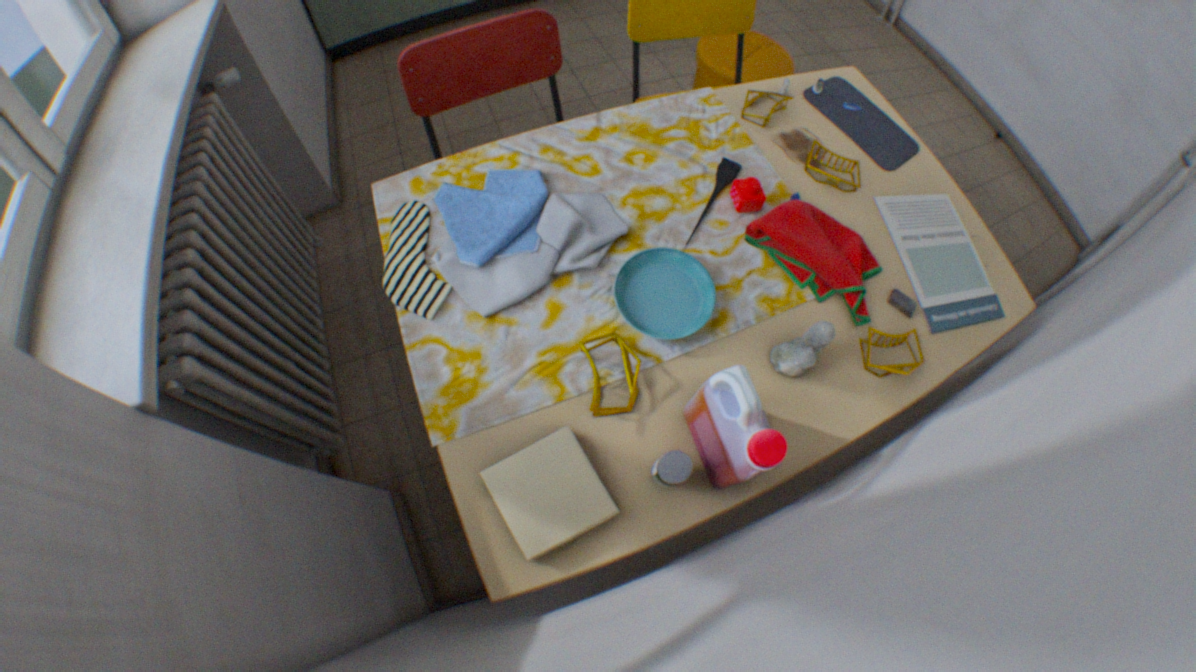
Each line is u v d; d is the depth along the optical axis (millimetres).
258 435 986
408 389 1428
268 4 1274
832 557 285
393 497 1210
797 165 848
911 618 139
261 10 1196
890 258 761
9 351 231
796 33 2257
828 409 649
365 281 1591
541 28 1016
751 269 748
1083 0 1140
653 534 581
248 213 1022
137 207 540
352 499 964
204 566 421
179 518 417
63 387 299
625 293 724
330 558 748
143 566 320
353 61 2151
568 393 663
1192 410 86
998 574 124
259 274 1028
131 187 560
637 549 573
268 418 904
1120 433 135
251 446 936
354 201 1744
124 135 623
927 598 147
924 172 856
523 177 819
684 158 847
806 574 279
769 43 1561
